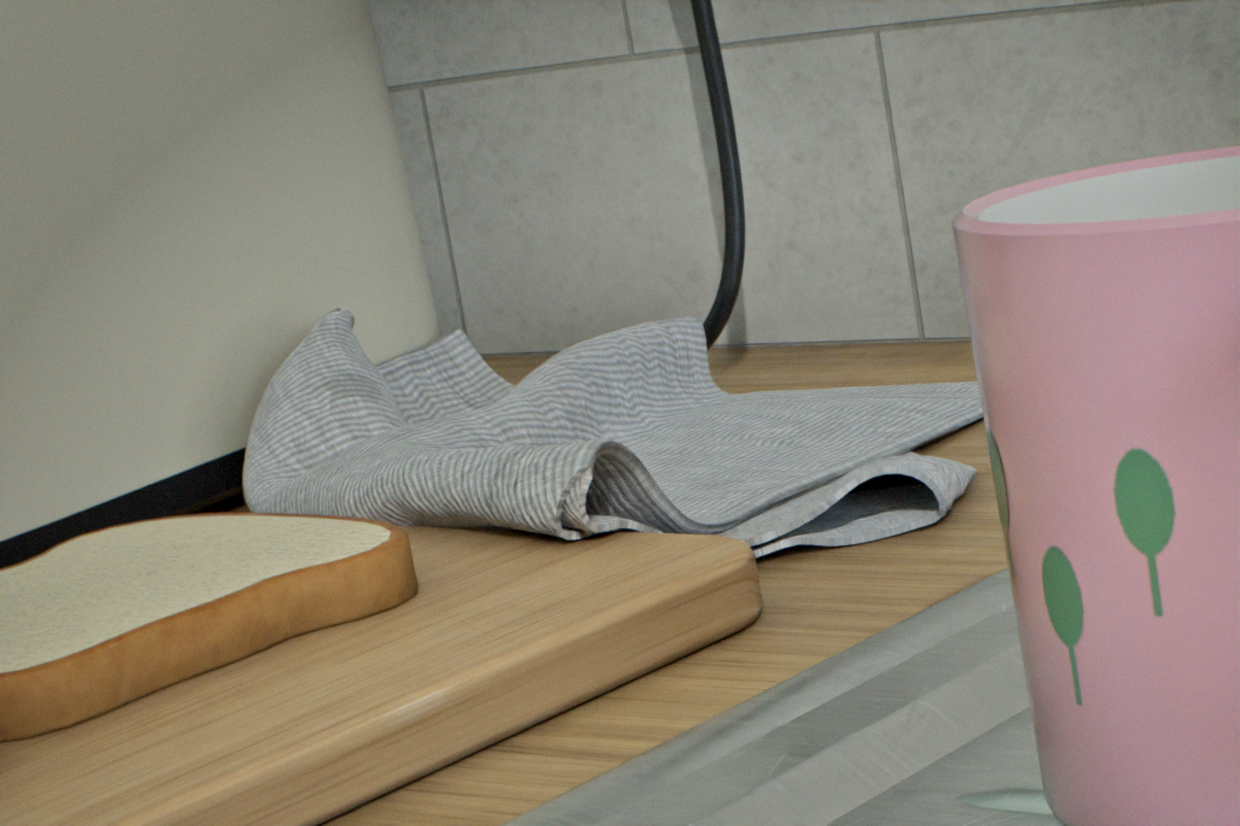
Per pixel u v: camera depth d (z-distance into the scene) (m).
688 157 0.925
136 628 0.547
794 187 0.903
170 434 0.776
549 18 0.940
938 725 0.504
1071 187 0.447
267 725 0.512
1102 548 0.404
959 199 0.866
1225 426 0.388
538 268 0.983
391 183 0.853
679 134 0.924
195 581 0.580
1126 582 0.404
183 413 0.780
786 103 0.893
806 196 0.901
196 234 0.780
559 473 0.606
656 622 0.562
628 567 0.585
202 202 0.781
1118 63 0.815
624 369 0.783
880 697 0.515
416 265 0.868
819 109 0.886
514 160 0.972
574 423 0.735
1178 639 0.402
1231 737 0.405
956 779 0.484
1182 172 0.452
